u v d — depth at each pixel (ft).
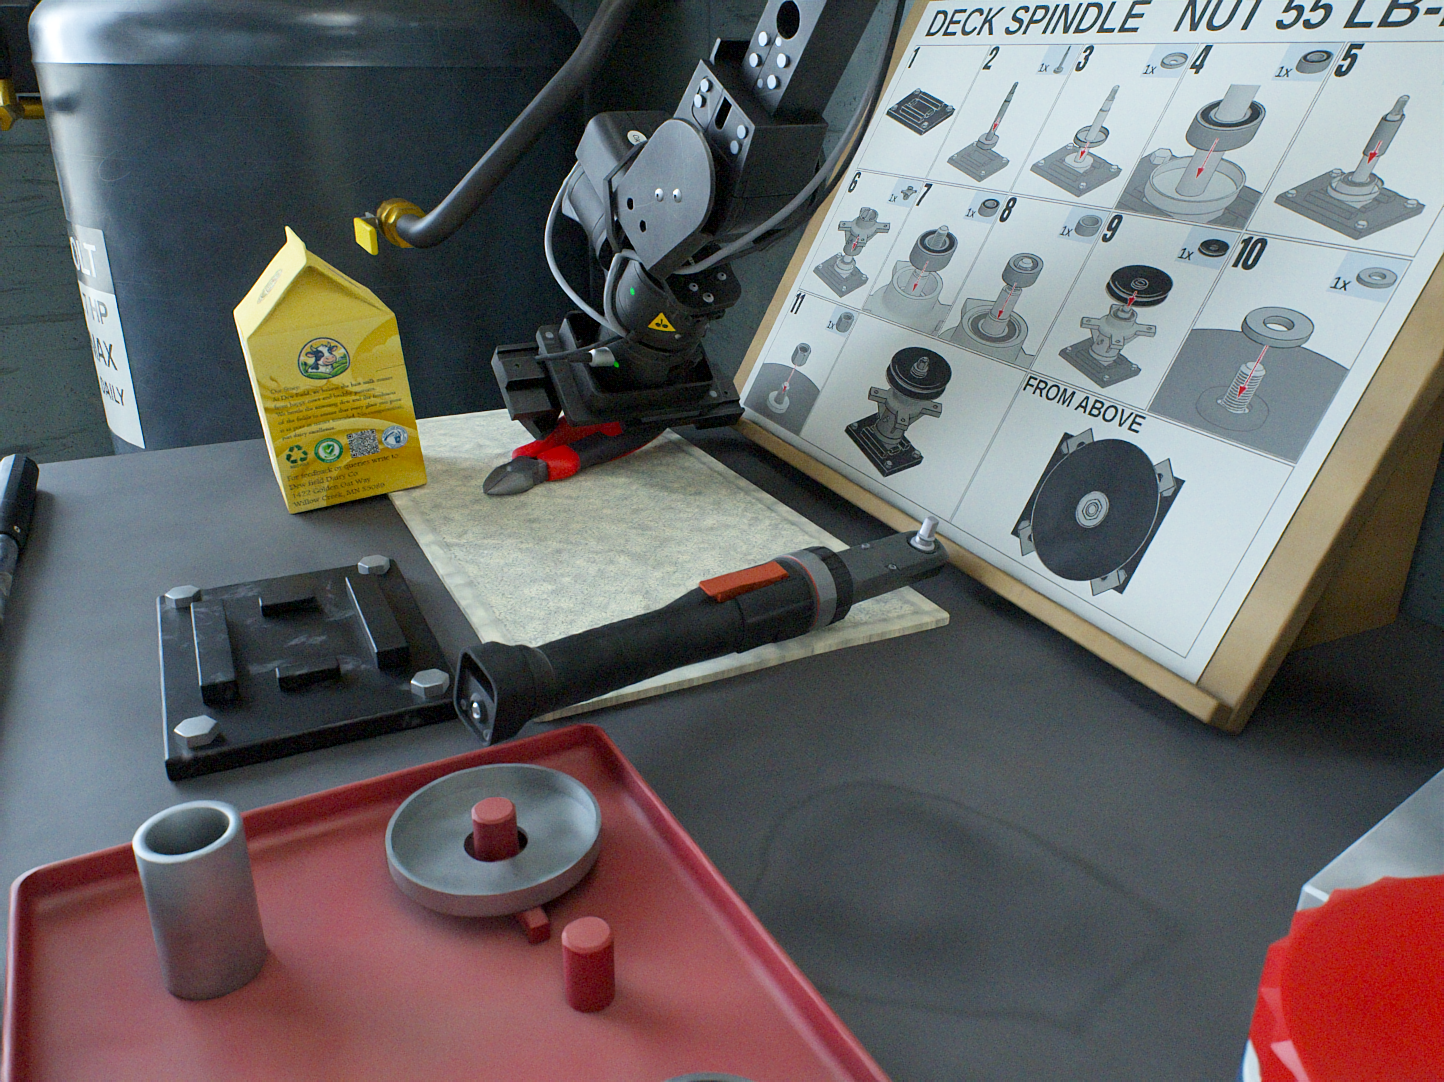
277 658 1.568
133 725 1.469
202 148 3.043
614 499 2.193
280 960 1.073
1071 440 1.788
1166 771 1.397
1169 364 1.680
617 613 1.745
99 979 1.048
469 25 3.158
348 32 2.986
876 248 2.368
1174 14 1.882
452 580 1.847
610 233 1.994
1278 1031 0.670
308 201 3.108
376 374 2.112
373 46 3.019
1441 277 1.393
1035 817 1.309
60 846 1.244
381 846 1.229
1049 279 1.933
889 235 2.344
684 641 1.494
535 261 3.558
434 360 3.394
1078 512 1.735
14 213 4.548
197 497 2.224
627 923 1.123
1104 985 1.072
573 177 2.146
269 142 3.037
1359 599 1.709
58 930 1.106
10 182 4.506
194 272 3.182
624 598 1.792
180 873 0.972
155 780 1.358
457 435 2.559
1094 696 1.561
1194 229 1.717
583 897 1.158
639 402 2.280
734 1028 1.003
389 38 3.032
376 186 3.147
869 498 2.086
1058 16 2.118
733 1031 1.000
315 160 3.074
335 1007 1.021
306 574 1.822
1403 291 1.425
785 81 1.709
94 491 2.248
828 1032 0.971
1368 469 1.396
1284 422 1.503
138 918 1.123
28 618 1.742
